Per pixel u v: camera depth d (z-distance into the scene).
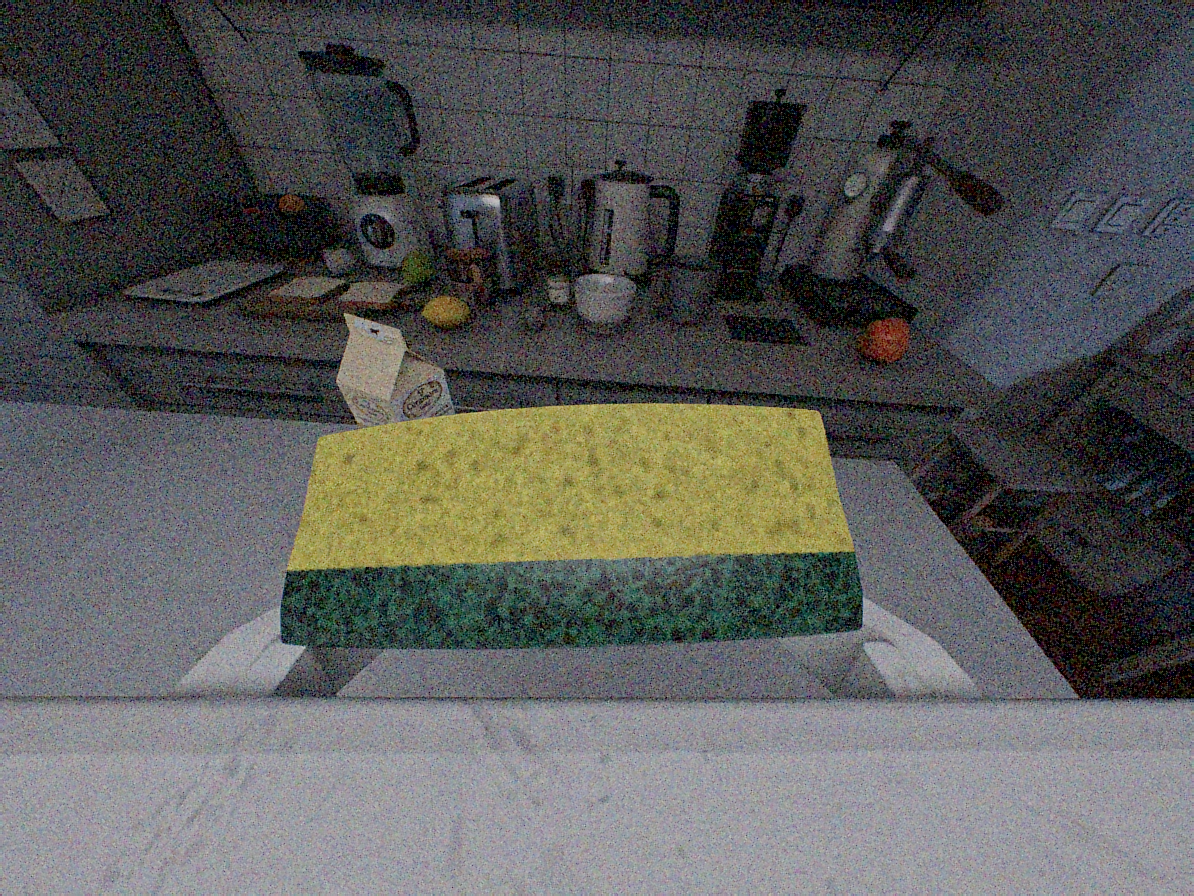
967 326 1.174
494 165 0.947
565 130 0.894
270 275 0.811
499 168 0.950
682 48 0.794
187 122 0.838
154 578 0.425
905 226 0.735
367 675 0.367
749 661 0.397
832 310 0.794
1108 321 1.143
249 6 0.783
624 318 0.704
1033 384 1.301
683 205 0.985
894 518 0.557
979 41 0.772
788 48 0.787
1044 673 0.405
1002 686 0.393
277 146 0.942
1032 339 1.193
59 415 0.617
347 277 0.867
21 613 0.390
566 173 0.943
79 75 0.669
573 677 0.376
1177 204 0.933
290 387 0.755
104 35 0.697
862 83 0.816
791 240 1.029
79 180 0.671
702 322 0.793
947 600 0.463
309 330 0.666
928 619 0.443
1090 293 1.091
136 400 0.786
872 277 1.090
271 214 0.821
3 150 0.593
